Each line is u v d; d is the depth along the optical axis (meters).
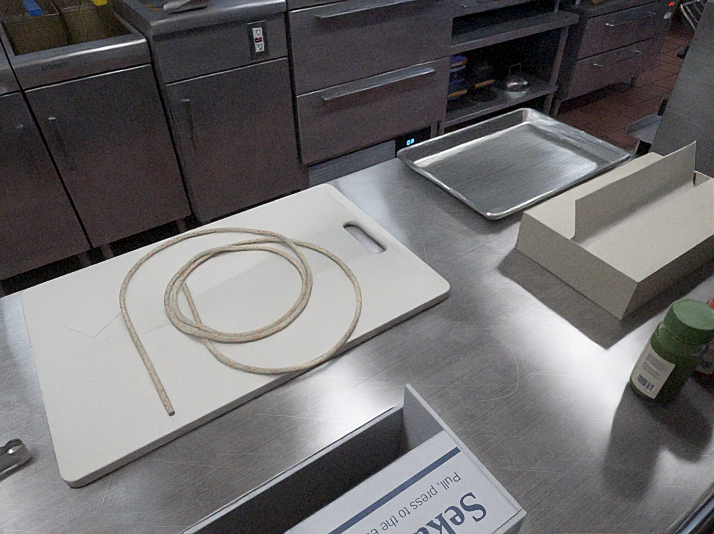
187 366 0.534
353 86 2.058
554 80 2.860
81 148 1.700
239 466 0.462
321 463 0.384
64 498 0.441
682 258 0.598
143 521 0.426
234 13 1.642
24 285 1.999
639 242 0.605
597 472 0.453
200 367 0.532
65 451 0.461
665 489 0.439
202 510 0.432
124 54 1.600
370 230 0.711
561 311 0.604
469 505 0.318
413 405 0.389
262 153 2.013
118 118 1.714
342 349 0.558
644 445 0.471
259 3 1.673
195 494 0.443
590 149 0.893
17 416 0.504
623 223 0.662
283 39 1.806
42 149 1.634
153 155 1.852
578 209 0.603
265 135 1.976
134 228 1.968
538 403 0.508
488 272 0.659
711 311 0.449
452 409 0.505
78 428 0.479
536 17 2.608
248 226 0.721
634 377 0.510
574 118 3.075
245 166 2.002
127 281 0.629
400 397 0.516
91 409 0.495
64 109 1.607
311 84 1.946
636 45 3.036
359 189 0.815
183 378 0.522
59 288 0.628
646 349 0.489
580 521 0.421
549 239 0.638
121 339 0.563
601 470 0.454
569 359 0.550
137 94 1.706
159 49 1.596
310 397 0.518
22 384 0.534
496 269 0.663
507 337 0.575
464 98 2.742
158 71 1.664
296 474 0.372
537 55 2.989
